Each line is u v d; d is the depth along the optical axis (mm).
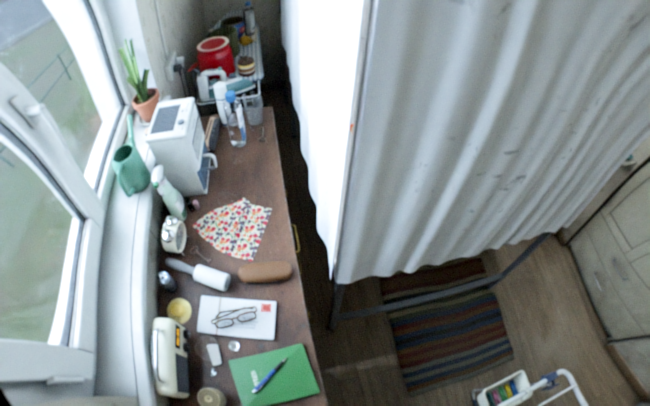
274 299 881
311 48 735
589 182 857
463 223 822
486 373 1462
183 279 892
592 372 1379
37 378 377
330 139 696
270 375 726
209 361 748
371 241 796
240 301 856
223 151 1217
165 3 1135
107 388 517
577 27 364
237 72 1563
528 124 542
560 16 345
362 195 617
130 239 784
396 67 399
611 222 1492
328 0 483
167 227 870
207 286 887
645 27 382
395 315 1691
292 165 2329
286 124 2594
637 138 704
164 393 569
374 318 1687
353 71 425
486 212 813
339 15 465
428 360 1531
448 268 1882
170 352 641
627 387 1323
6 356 340
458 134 530
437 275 1852
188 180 1011
